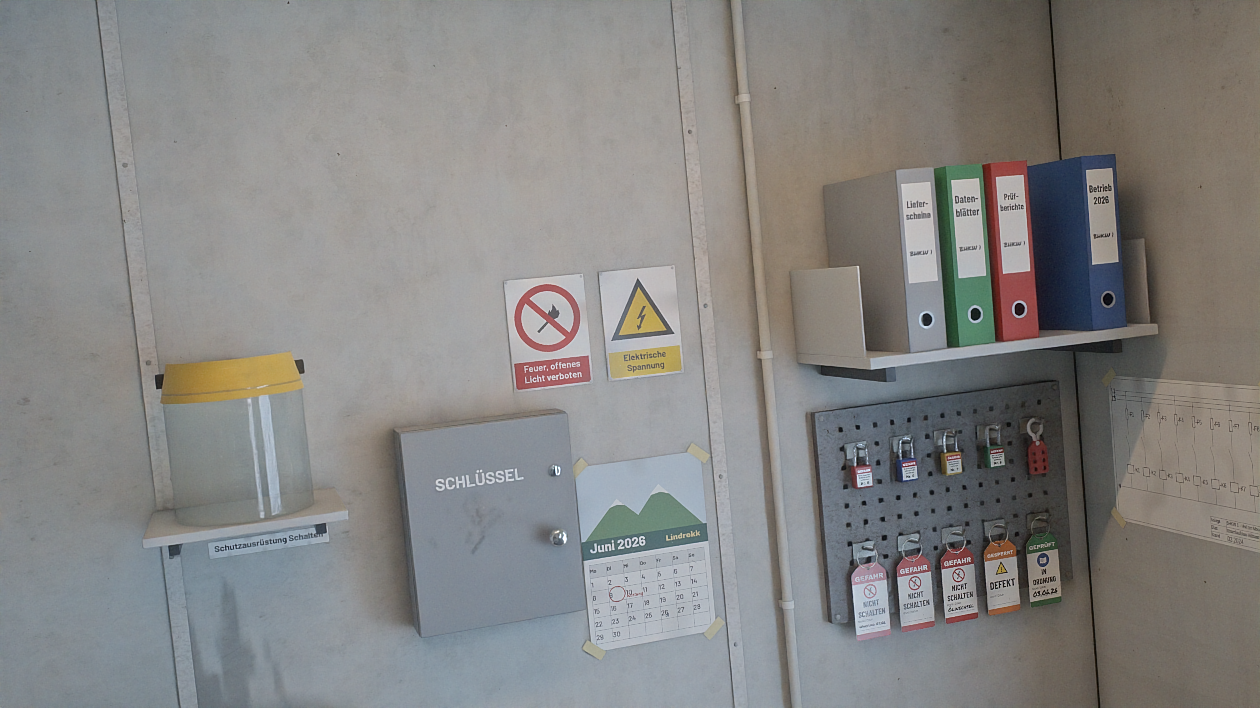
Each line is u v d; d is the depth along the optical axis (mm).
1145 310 2352
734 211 2396
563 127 2291
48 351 2049
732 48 2383
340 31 2168
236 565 2147
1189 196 2273
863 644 2510
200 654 2135
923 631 2550
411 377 2225
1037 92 2585
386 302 2207
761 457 2430
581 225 2308
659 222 2352
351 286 2188
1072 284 2339
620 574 2350
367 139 2188
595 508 2331
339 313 2184
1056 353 2621
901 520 2501
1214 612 2327
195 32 2098
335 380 2186
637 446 2354
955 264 2207
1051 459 2600
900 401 2497
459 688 2270
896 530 2498
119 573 2092
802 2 2423
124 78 2068
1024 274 2250
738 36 2358
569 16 2287
